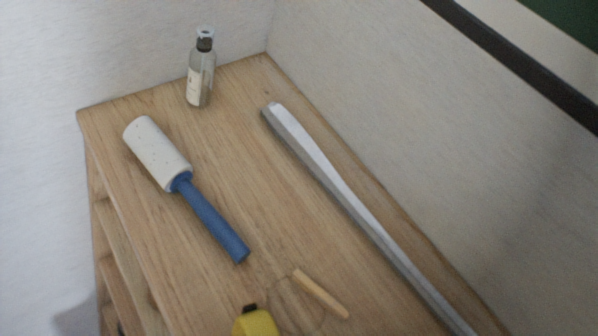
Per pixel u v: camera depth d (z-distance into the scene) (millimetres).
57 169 963
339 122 880
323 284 697
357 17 784
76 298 1243
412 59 708
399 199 794
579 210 553
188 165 772
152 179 803
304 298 682
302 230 753
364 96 811
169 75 954
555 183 570
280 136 869
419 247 742
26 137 884
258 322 595
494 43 569
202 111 908
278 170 826
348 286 696
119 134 863
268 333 587
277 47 996
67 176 986
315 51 894
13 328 1196
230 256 719
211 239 736
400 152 769
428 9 666
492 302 682
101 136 858
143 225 747
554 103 526
